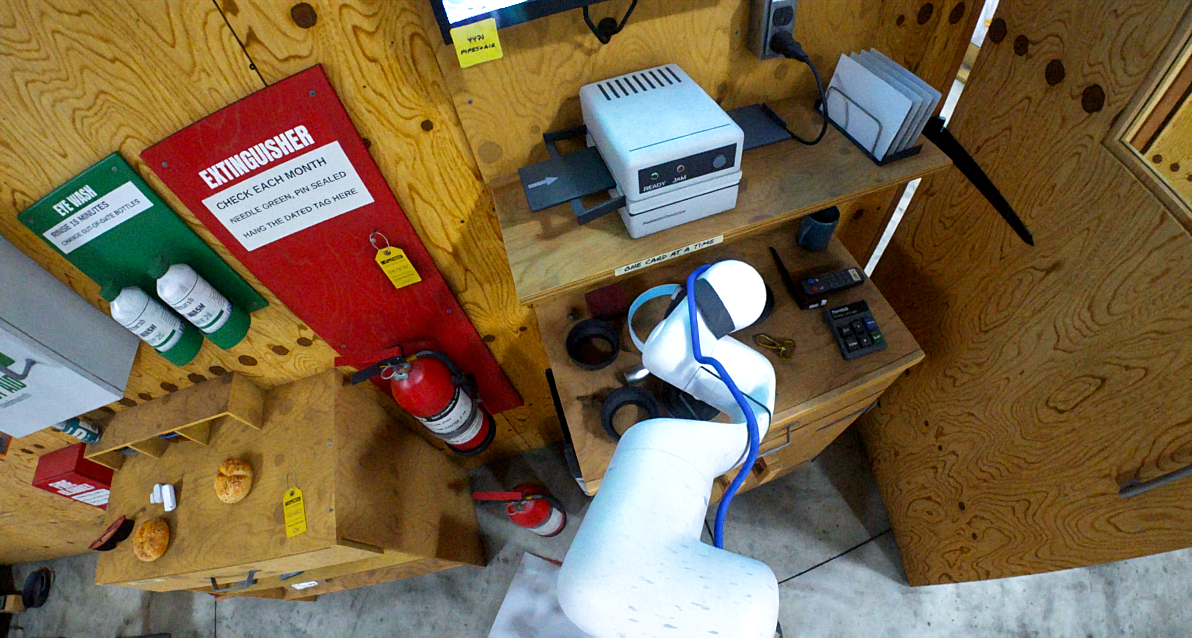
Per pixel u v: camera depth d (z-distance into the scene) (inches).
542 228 24.51
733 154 19.86
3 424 23.43
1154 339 17.72
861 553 51.29
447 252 32.11
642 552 9.99
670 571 9.58
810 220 35.29
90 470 36.39
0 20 11.84
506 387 48.88
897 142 22.74
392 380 35.96
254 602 58.49
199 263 25.57
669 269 39.14
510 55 21.95
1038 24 21.83
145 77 16.80
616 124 20.66
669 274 38.83
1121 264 19.67
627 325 36.60
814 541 53.65
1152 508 17.39
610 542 10.31
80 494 37.95
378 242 28.98
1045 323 26.65
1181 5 12.39
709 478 12.83
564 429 39.59
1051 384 26.37
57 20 13.16
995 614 42.01
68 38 13.91
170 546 30.35
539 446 67.15
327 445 34.36
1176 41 13.46
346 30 18.92
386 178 26.02
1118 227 19.54
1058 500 25.42
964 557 36.78
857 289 34.78
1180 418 15.97
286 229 25.89
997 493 32.49
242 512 31.67
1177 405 16.20
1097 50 18.17
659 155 19.05
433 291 34.12
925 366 43.19
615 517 10.96
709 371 16.89
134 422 33.52
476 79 22.47
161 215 22.12
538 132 26.06
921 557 44.64
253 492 32.63
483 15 17.80
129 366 27.14
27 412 23.42
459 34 18.19
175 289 23.23
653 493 11.45
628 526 10.61
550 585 29.40
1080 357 23.55
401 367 34.62
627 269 22.49
